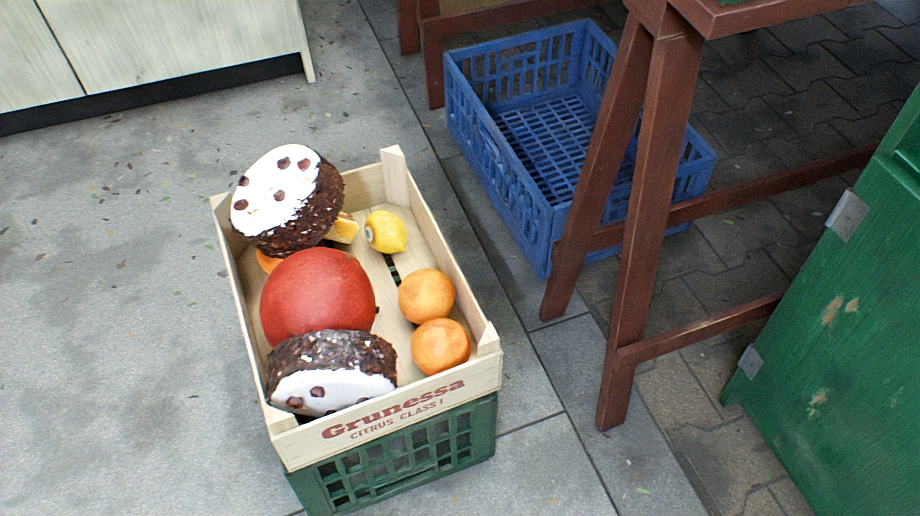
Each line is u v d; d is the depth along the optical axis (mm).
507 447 1141
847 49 1884
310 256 893
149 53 1496
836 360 859
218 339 1258
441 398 900
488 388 939
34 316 1279
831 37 1919
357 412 832
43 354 1229
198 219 1439
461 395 919
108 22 1414
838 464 913
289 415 785
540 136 1612
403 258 1088
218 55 1561
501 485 1100
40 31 1376
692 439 1159
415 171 1544
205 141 1590
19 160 1536
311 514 1017
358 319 882
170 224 1429
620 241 1171
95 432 1140
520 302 1326
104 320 1277
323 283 867
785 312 927
